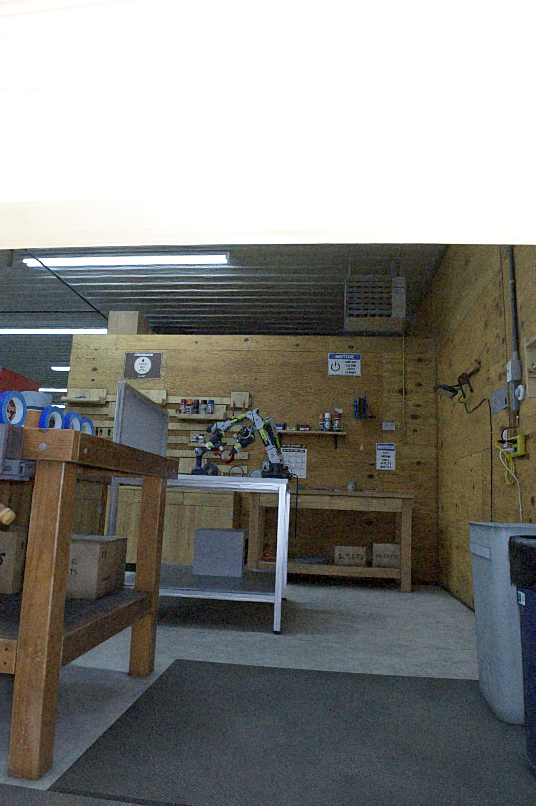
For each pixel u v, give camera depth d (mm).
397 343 5823
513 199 158
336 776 1439
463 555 4377
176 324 8178
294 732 1724
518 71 159
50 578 1430
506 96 157
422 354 5771
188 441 5744
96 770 1401
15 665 1399
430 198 160
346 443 5680
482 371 3991
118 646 2658
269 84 167
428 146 157
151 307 7472
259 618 3489
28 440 1470
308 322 7816
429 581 5333
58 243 201
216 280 6452
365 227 180
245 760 1513
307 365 5883
